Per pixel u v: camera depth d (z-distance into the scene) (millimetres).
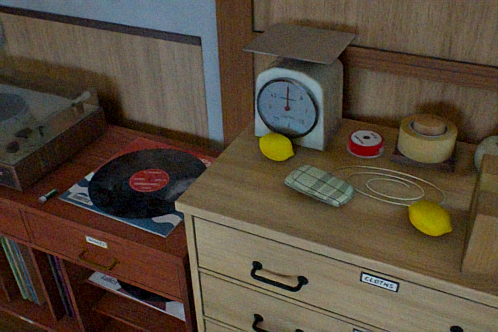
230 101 1389
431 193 979
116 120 1674
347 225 909
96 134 1495
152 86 1531
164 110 1561
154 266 1166
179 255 1112
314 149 1110
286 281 976
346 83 1228
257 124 1136
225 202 968
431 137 1013
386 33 1129
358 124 1193
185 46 1405
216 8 1259
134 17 1430
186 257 1117
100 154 1440
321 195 953
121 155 1421
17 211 1296
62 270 1357
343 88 1238
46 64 1676
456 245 864
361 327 957
